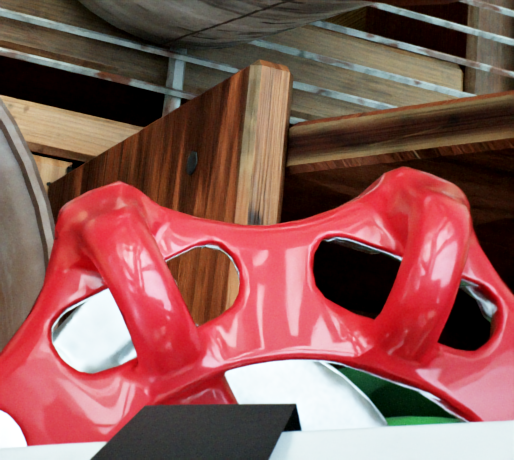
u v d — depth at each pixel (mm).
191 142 341
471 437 56
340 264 402
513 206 321
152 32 467
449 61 561
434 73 540
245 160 311
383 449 55
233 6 416
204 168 330
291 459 55
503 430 57
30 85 507
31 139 451
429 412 293
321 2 399
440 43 571
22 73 495
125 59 489
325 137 309
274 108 316
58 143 455
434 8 582
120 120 536
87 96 512
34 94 517
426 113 293
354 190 322
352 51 527
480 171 297
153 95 502
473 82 546
